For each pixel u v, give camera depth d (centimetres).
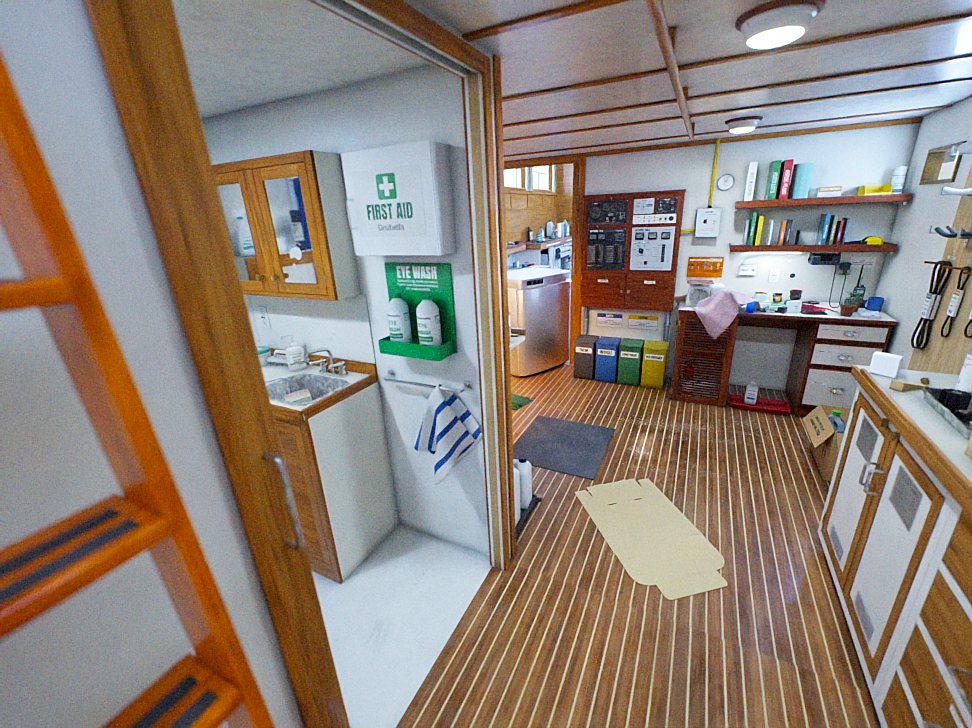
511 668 148.4
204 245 62.4
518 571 188.3
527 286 378.3
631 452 275.5
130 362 54.4
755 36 110.3
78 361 41.2
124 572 56.4
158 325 56.8
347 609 173.9
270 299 209.1
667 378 390.4
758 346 352.3
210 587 48.6
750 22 109.2
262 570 74.4
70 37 46.1
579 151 354.7
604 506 226.2
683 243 352.9
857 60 151.1
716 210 327.8
